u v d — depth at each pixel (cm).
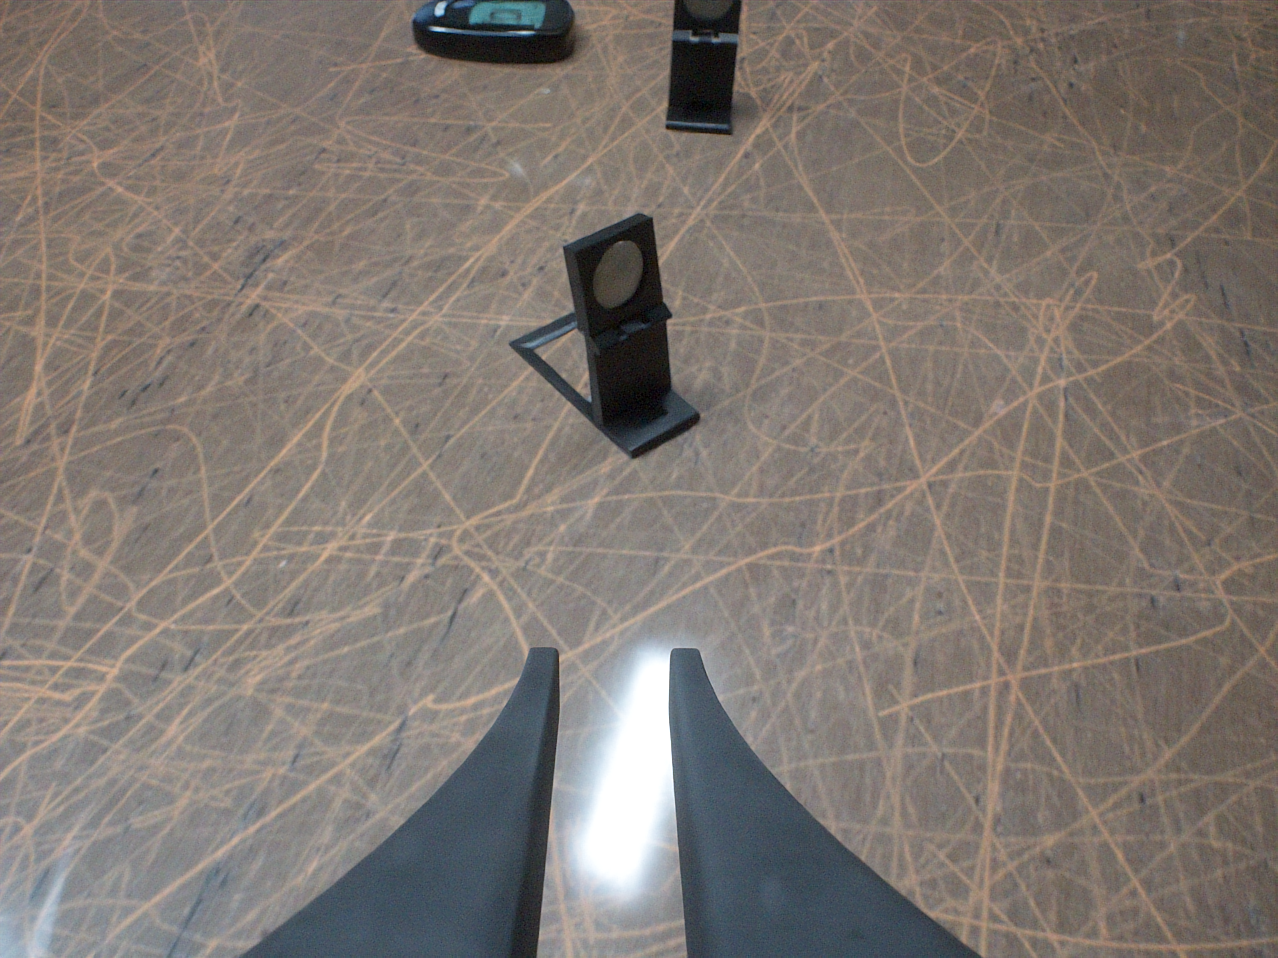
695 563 32.4
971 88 53.3
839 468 35.2
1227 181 48.3
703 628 30.8
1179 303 42.0
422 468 34.6
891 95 52.5
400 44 54.3
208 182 45.2
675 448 35.6
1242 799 27.7
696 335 39.5
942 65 54.9
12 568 31.3
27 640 29.6
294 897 25.2
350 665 29.5
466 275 41.5
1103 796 27.6
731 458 35.4
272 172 45.9
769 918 8.0
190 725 28.1
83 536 32.2
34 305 39.4
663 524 33.3
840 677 29.8
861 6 59.3
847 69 54.1
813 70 53.9
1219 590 32.4
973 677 30.0
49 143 46.9
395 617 30.6
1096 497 34.8
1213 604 32.0
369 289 40.7
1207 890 26.0
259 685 29.0
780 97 51.9
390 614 30.7
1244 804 27.6
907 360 39.0
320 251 42.2
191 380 37.0
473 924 7.9
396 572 31.7
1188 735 28.9
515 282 41.3
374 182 45.6
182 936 24.4
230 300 40.0
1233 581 32.6
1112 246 44.4
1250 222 46.1
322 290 40.6
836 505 34.1
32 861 25.5
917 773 27.9
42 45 53.1
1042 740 28.7
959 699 29.5
